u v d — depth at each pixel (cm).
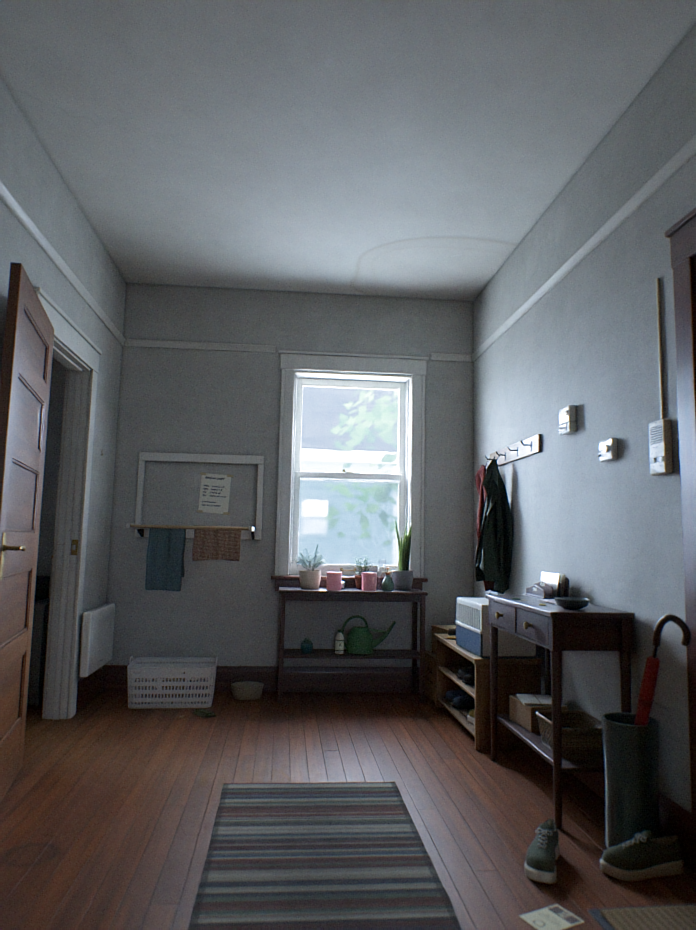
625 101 286.2
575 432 332.9
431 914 194.4
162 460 488.9
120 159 339.1
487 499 425.1
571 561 332.6
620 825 235.6
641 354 272.6
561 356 353.0
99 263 432.2
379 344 516.5
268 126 309.5
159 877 213.9
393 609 494.6
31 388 288.6
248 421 500.8
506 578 420.4
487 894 207.2
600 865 222.9
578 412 330.2
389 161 336.0
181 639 478.8
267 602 487.1
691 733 227.9
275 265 467.0
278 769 316.7
